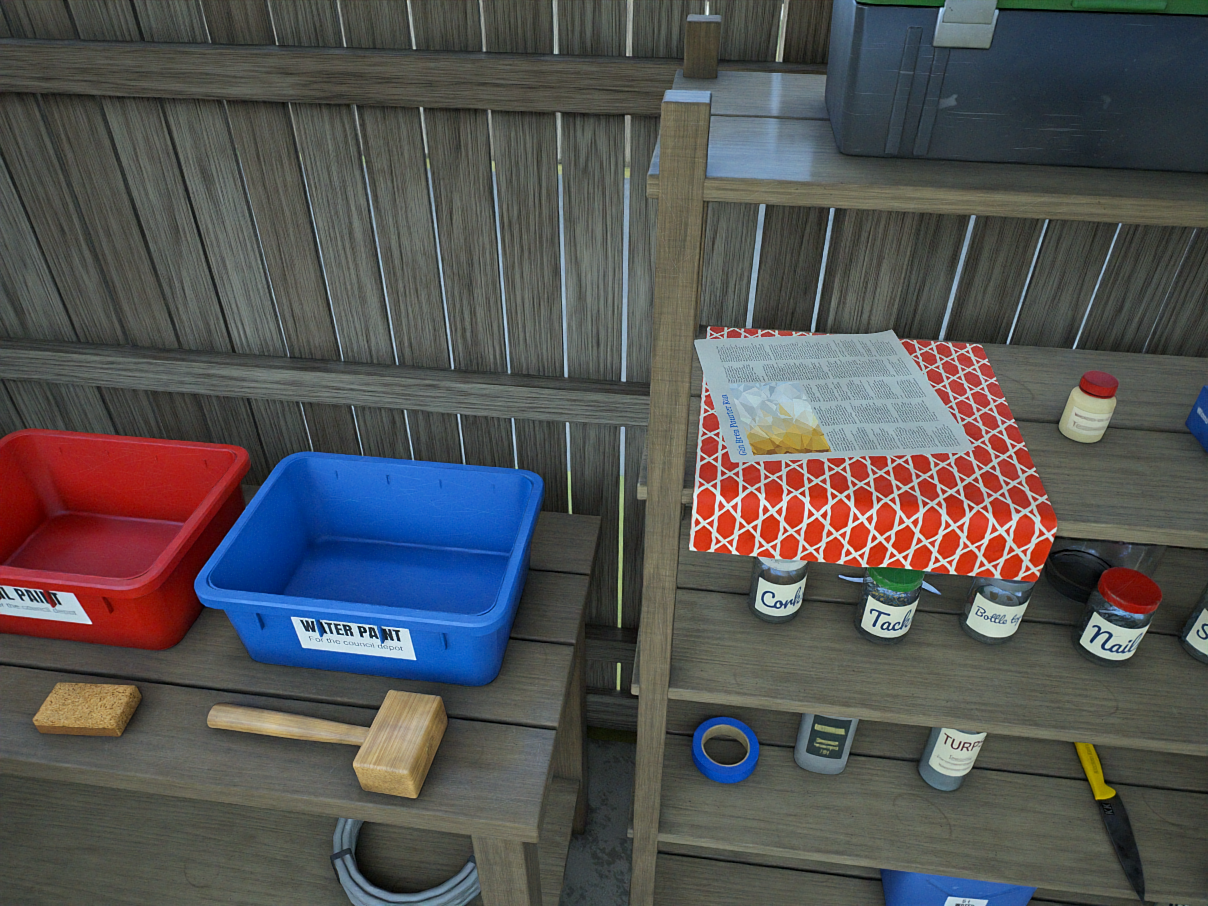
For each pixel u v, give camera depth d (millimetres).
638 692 1147
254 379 1616
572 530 1442
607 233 1402
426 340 1571
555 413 1573
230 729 1115
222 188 1443
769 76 1002
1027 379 1112
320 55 1246
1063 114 723
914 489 929
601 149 1322
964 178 726
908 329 1434
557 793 1776
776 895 1669
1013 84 714
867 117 746
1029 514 897
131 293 1593
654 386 855
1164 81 697
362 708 1155
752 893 1672
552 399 1555
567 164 1343
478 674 1160
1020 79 711
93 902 1592
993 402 1067
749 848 1341
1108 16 673
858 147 763
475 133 1332
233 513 1346
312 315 1570
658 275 784
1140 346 1398
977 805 1390
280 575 1308
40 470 1418
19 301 1637
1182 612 1244
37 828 1708
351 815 1061
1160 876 1297
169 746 1106
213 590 1108
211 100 1355
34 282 1606
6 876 1630
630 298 1467
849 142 762
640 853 1390
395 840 1693
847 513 912
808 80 988
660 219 752
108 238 1529
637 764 1244
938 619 1233
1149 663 1170
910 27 695
